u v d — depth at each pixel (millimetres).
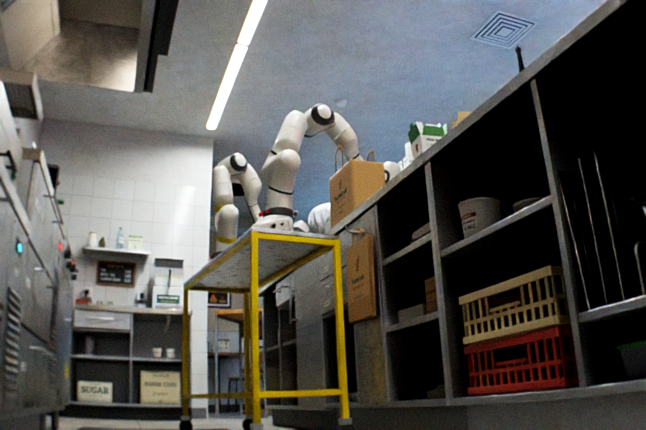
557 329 1229
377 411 2100
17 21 2688
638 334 1221
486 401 1401
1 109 1213
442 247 1712
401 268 2102
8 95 2306
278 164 2369
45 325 1835
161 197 5290
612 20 1158
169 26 2911
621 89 1449
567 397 1145
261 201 7662
